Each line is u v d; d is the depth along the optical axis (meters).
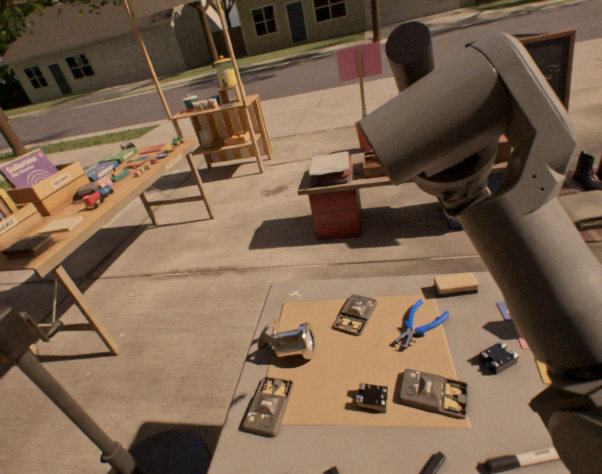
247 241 2.824
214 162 4.603
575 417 0.215
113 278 2.768
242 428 0.723
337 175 2.360
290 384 0.787
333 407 0.721
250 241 2.815
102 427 1.650
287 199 3.332
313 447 0.663
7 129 8.247
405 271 2.134
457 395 0.685
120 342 2.122
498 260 0.256
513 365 0.718
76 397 1.834
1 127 8.173
